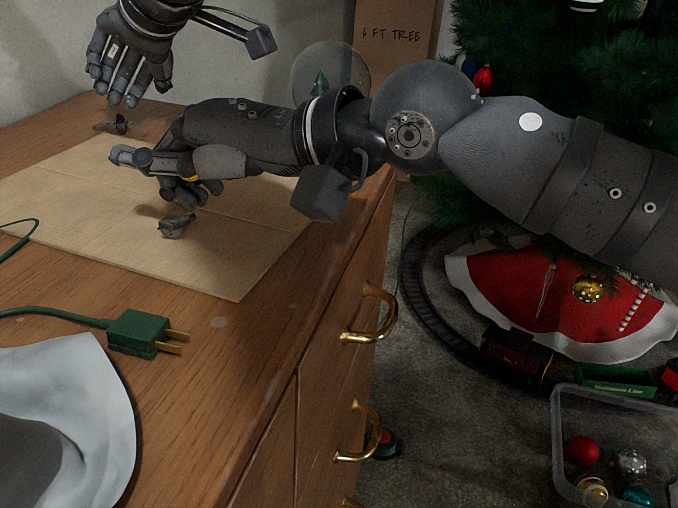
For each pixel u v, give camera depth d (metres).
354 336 0.573
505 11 1.211
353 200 0.575
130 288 0.436
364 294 0.640
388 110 0.351
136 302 0.422
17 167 0.593
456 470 1.163
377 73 2.074
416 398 1.316
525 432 1.253
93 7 0.795
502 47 1.155
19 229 0.489
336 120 0.374
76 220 0.506
